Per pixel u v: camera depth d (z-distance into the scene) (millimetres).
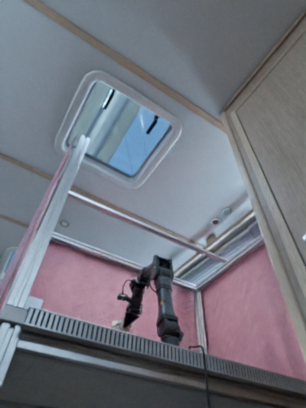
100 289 1699
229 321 1719
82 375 885
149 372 752
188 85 1363
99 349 721
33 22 1195
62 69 1320
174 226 2016
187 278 2364
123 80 1351
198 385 803
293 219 755
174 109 1444
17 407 1088
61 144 1573
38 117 1480
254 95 1224
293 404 945
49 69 1320
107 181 1756
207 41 1235
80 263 1756
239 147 1160
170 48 1256
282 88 1061
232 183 1755
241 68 1308
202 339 1795
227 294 1835
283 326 1387
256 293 1631
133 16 1176
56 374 882
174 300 1953
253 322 1552
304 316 621
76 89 1381
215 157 1631
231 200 1847
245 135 1145
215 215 1939
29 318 642
